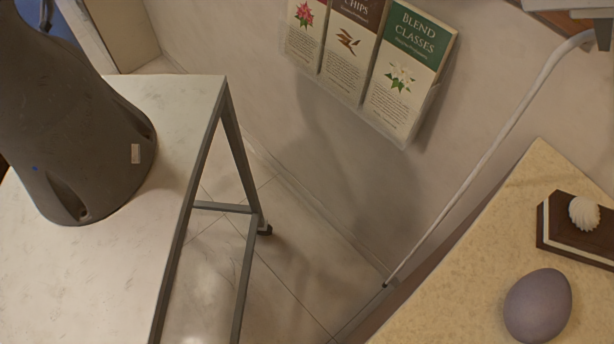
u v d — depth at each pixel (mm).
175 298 1092
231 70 1096
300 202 1285
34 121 306
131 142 447
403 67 470
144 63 1716
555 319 217
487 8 340
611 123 293
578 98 312
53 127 331
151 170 484
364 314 1070
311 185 1163
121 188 441
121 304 381
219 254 1178
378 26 462
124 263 409
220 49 1058
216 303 1087
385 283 696
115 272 402
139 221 441
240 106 1246
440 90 480
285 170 1265
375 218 925
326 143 885
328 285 1123
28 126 305
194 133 519
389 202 811
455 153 534
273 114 1045
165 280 409
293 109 914
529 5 117
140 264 409
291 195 1300
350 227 1114
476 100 437
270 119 1090
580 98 310
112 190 430
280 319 1063
